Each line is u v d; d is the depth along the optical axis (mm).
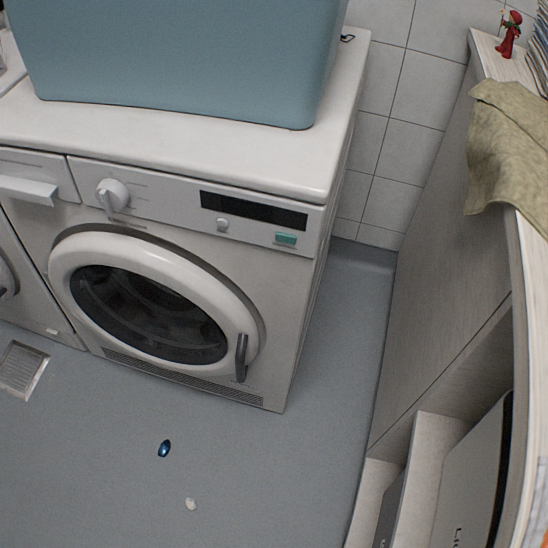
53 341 1300
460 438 680
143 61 531
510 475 289
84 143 557
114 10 466
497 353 517
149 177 568
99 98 603
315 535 993
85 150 558
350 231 1415
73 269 762
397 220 1316
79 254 706
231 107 568
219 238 638
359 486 977
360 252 1480
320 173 526
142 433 1144
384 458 986
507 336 483
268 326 802
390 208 1287
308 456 1123
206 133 570
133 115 596
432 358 705
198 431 1157
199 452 1121
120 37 503
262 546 974
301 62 484
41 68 568
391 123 1061
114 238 680
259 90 534
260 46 478
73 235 724
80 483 1044
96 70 558
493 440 467
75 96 608
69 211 694
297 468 1103
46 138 567
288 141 563
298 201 533
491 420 493
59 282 818
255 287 712
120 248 672
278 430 1166
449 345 630
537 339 337
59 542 931
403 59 912
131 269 691
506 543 239
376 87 994
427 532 584
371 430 1055
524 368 331
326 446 1141
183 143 556
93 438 1125
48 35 511
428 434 686
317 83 513
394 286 1333
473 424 695
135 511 1012
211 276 704
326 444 1144
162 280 690
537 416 294
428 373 703
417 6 796
